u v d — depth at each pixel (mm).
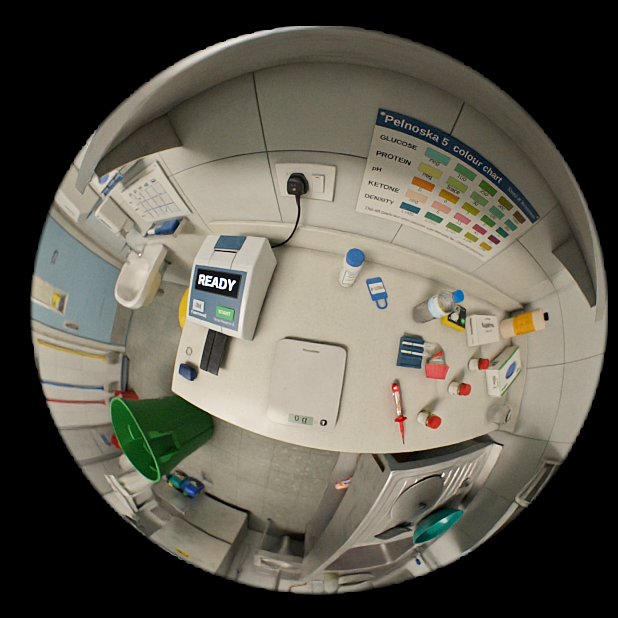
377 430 346
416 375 387
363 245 413
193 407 952
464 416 339
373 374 390
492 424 310
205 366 351
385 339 414
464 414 341
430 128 98
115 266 900
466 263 352
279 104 108
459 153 112
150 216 355
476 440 378
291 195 305
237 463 954
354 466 838
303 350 387
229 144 177
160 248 576
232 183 282
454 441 314
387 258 438
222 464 930
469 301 451
